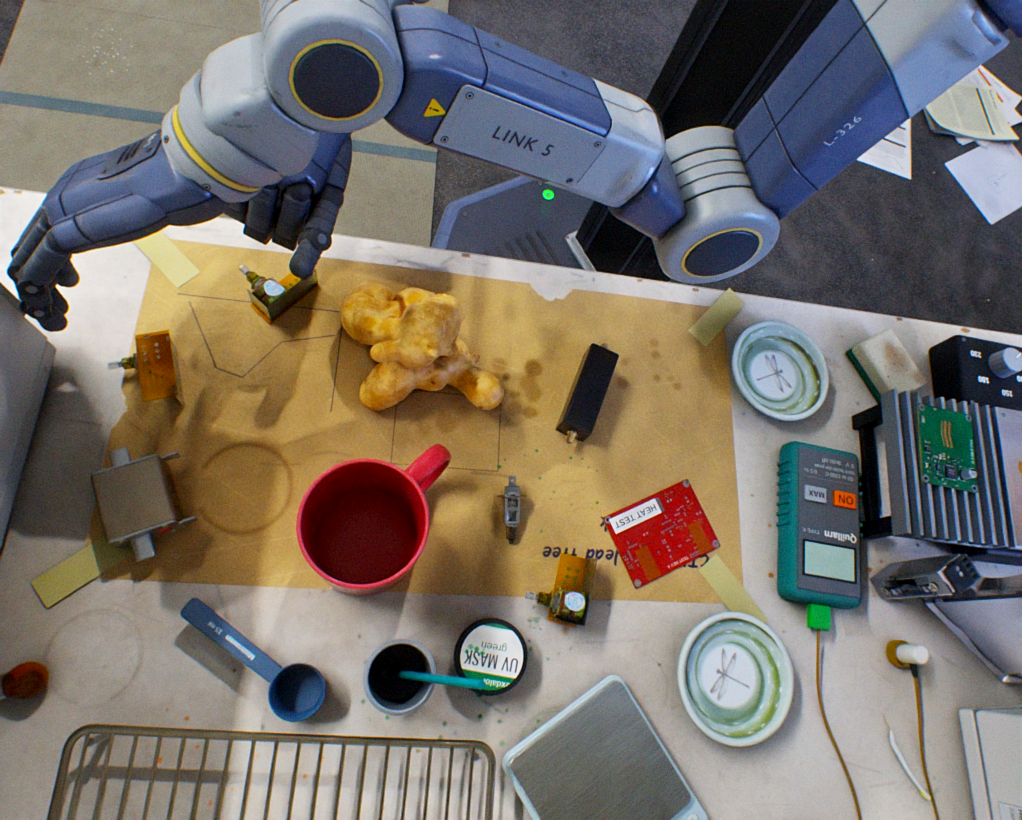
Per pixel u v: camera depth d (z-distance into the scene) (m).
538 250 1.253
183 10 1.545
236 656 0.453
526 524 0.547
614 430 0.590
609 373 0.576
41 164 1.356
